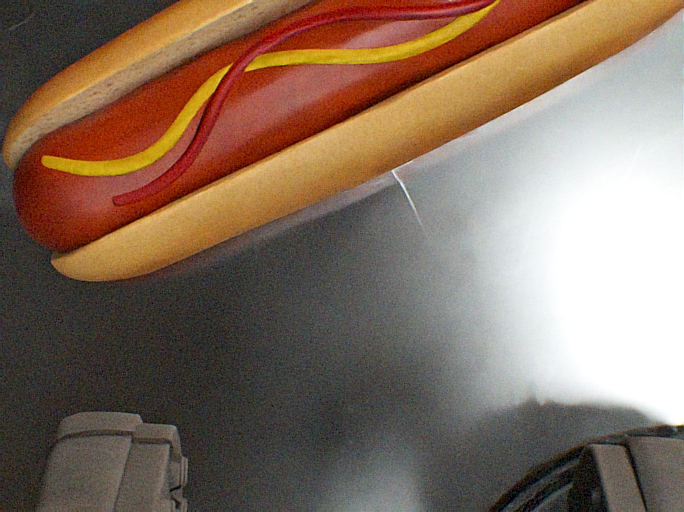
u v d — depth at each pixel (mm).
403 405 380
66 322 384
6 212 386
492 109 357
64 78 358
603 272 378
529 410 379
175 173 353
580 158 379
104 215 355
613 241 378
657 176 378
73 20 386
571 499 171
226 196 353
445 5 349
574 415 378
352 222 381
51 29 386
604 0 348
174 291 383
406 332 380
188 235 357
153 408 383
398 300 381
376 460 380
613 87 379
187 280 383
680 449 163
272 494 381
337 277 381
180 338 383
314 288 382
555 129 379
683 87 378
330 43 351
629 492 155
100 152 353
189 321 383
